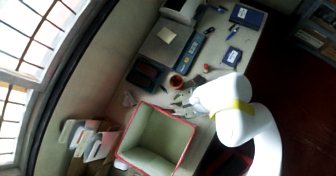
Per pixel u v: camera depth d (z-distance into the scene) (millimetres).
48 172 698
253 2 1908
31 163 561
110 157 833
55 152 721
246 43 954
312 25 1264
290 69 1663
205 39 997
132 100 935
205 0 975
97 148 701
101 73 842
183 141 844
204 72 937
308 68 1632
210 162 1581
